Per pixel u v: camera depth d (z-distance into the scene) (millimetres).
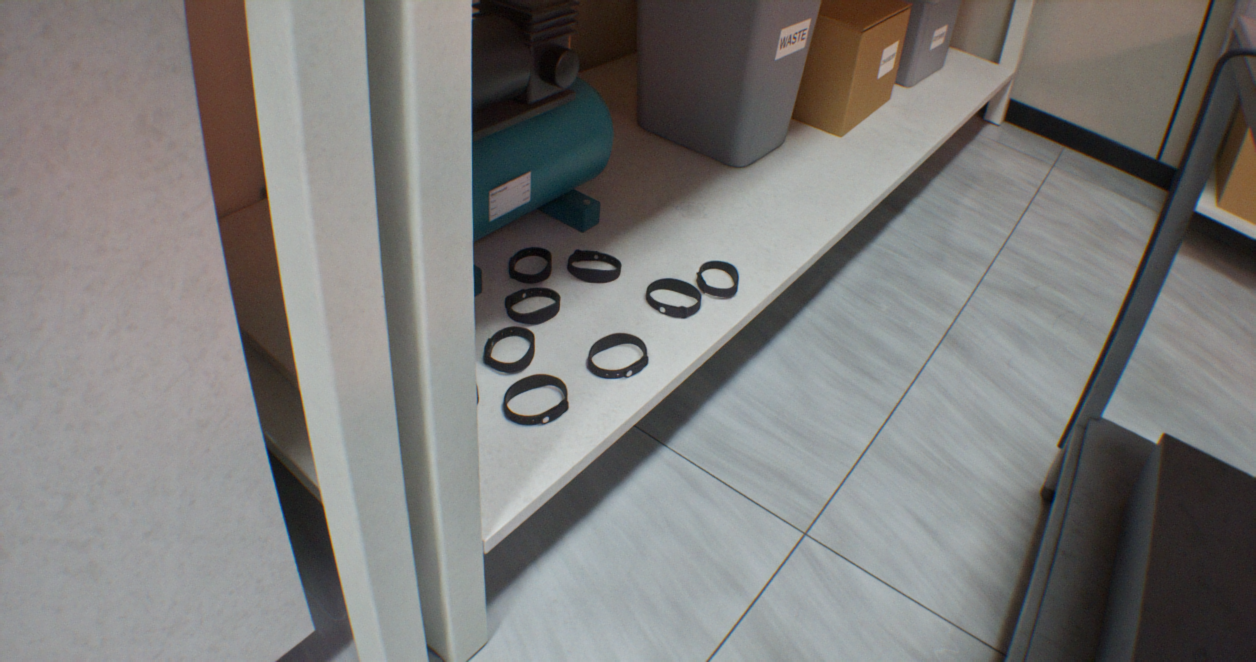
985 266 1550
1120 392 1265
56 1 354
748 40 1268
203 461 550
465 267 573
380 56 477
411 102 475
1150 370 1322
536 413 884
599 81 1670
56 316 418
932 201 1751
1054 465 1030
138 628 546
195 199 472
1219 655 568
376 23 468
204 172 471
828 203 1335
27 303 400
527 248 1120
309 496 961
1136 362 1338
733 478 1056
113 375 465
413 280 547
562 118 1101
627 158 1395
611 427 878
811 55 1526
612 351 981
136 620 542
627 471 1050
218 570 598
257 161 1176
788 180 1387
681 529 981
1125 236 1731
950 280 1495
